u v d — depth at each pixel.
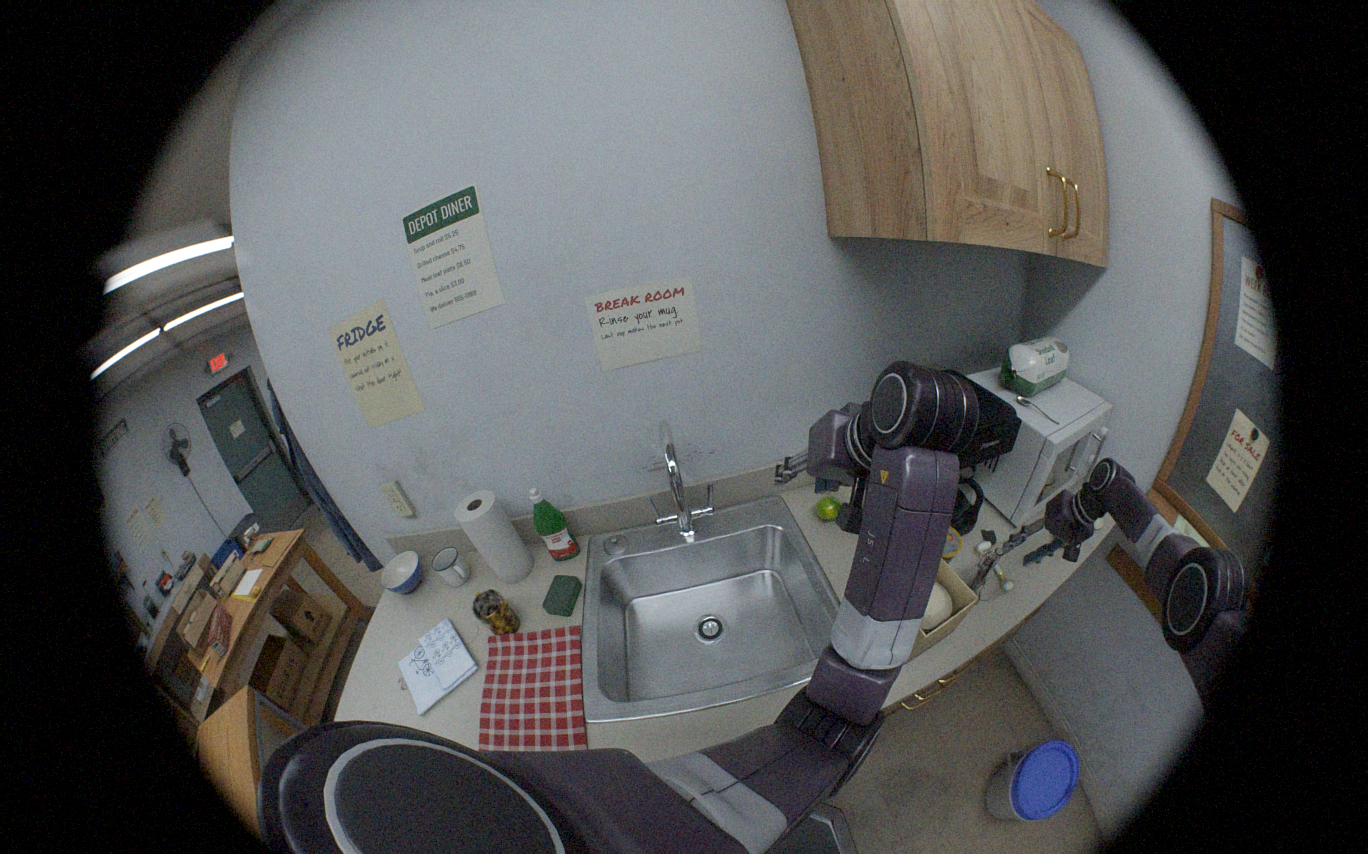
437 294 0.562
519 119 0.436
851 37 0.289
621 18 0.355
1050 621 0.710
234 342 1.628
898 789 0.635
